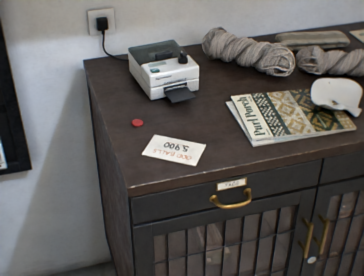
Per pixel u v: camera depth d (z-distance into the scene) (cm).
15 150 184.8
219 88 155.8
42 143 190.0
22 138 181.0
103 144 161.9
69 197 207.9
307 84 157.7
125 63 168.2
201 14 179.6
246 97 149.4
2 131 179.0
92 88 156.1
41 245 218.0
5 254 214.9
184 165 126.7
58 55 172.6
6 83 167.8
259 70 161.9
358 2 196.0
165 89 148.9
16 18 161.6
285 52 155.4
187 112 145.3
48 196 204.5
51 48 170.5
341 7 195.0
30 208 205.3
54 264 226.5
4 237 209.7
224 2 179.6
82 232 220.7
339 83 150.7
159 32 178.7
